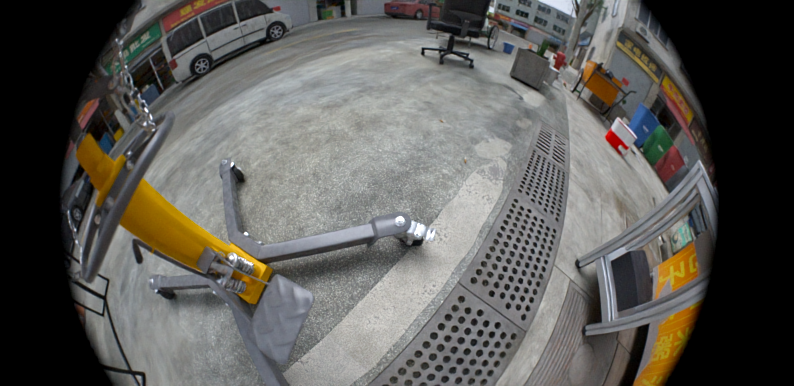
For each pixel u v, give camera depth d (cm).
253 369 34.8
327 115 98.4
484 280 55.6
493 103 116.6
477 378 36.6
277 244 47.5
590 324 36.9
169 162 84.8
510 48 277.9
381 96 111.1
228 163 64.1
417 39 252.0
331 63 158.6
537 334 41.7
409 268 55.2
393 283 52.7
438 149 83.6
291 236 59.6
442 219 64.3
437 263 56.1
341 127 91.6
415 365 40.1
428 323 46.6
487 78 150.2
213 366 31.4
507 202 68.9
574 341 37.2
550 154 89.3
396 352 42.2
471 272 54.5
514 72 159.0
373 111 100.3
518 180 75.7
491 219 64.6
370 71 139.6
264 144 85.9
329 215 64.3
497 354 40.1
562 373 31.5
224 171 61.8
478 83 137.7
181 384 20.7
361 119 95.6
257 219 62.5
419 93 115.4
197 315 40.0
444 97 114.2
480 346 42.1
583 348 34.5
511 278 55.4
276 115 101.8
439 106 106.3
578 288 48.0
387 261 56.3
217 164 79.3
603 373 23.5
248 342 32.4
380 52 182.0
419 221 63.8
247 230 59.8
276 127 94.0
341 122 94.1
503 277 53.4
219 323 40.6
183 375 23.9
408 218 52.1
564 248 57.6
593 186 78.0
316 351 41.1
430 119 97.2
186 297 42.4
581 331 38.6
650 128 105.3
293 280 51.8
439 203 67.8
